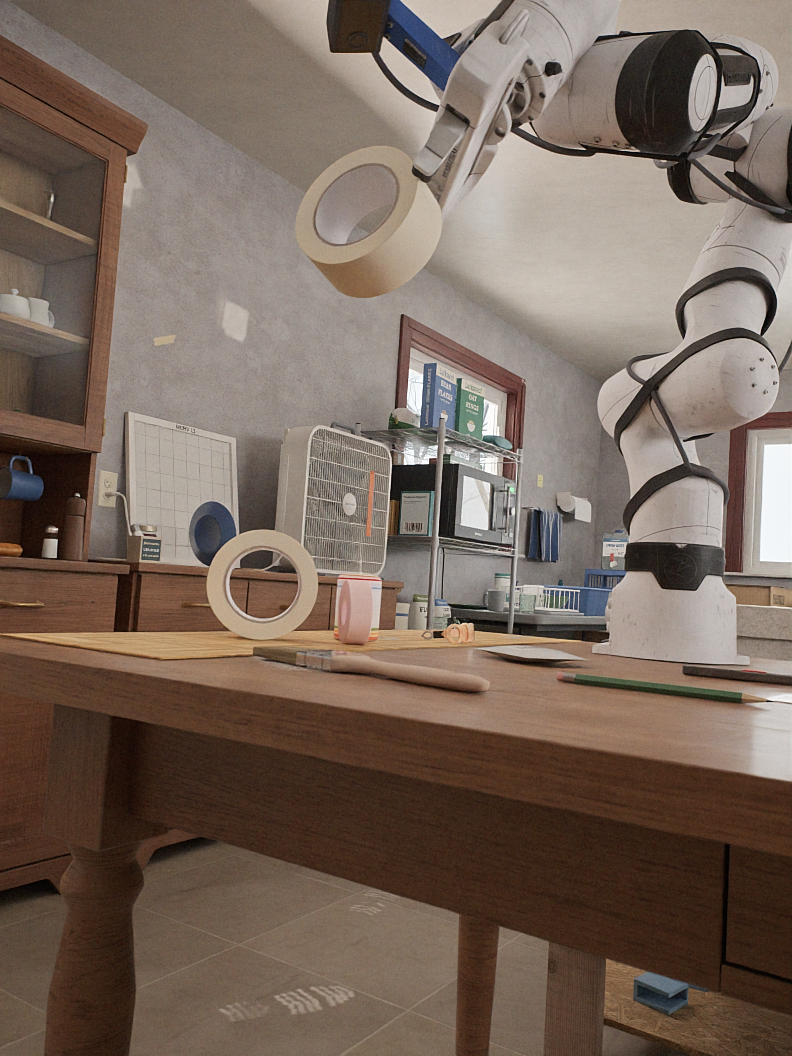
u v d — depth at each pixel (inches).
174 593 98.37
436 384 143.15
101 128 93.85
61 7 99.25
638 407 43.01
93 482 94.99
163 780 27.65
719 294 42.86
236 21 99.55
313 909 87.38
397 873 22.62
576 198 137.68
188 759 27.13
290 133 123.48
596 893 19.71
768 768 14.71
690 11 93.00
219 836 26.13
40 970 70.66
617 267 164.93
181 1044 60.93
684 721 19.97
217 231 125.81
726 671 32.75
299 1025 64.53
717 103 31.61
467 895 21.47
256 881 94.35
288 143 126.33
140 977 70.50
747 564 229.49
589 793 15.51
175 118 119.00
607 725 18.50
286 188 137.97
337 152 128.00
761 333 44.63
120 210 96.37
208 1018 64.70
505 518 157.75
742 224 44.27
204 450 123.16
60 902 85.07
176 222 119.44
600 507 250.86
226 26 100.57
